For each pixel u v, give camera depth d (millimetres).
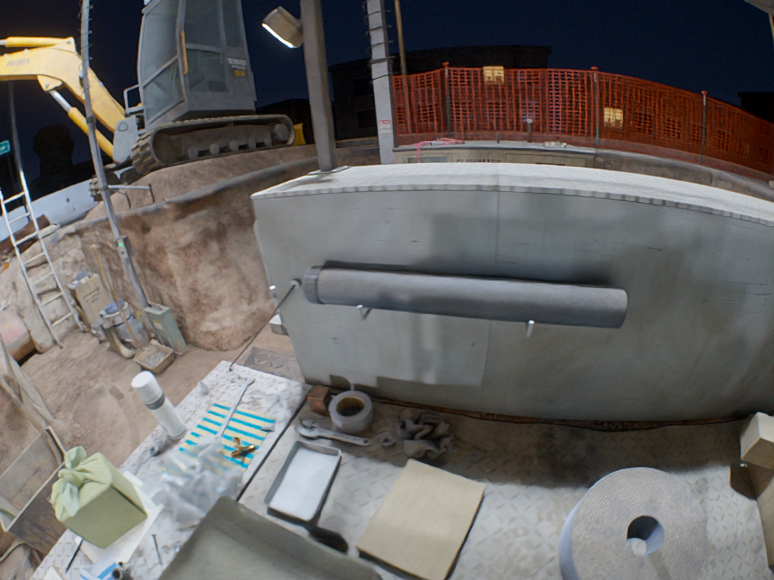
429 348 728
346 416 816
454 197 544
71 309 2703
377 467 666
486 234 558
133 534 427
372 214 610
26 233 3148
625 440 606
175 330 2360
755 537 208
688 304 470
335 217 638
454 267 610
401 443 725
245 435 752
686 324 489
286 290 783
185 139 2574
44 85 1556
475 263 592
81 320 2836
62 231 2695
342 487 620
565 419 710
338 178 728
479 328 659
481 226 554
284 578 326
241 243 2858
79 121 2091
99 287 2725
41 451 969
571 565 346
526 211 514
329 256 690
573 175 605
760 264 361
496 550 451
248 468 660
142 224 2262
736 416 516
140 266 2489
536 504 525
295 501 581
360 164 4582
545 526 474
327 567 349
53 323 2568
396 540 470
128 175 3127
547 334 614
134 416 1740
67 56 1631
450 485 571
